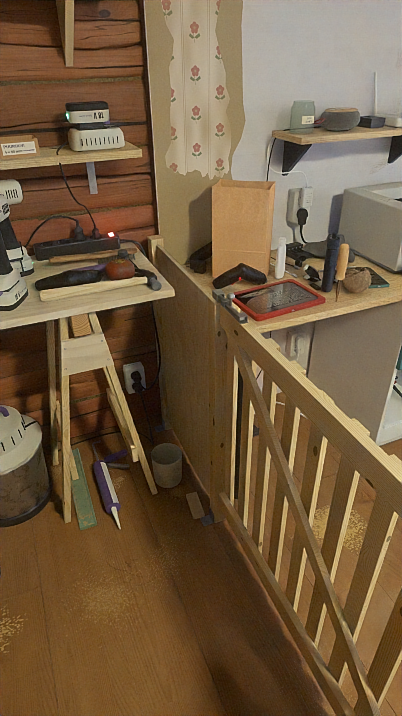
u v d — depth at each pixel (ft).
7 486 5.086
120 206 5.230
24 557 5.094
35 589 4.787
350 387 6.458
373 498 5.684
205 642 4.330
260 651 4.258
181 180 5.147
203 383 4.799
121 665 4.179
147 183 5.165
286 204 5.809
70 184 4.863
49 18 4.107
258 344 3.347
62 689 4.029
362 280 4.729
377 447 2.439
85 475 6.070
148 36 4.341
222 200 4.809
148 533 5.322
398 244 5.109
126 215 5.258
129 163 4.981
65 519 5.418
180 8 4.324
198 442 5.483
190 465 6.187
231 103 4.935
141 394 6.003
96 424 6.591
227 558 5.044
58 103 4.459
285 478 3.467
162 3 4.251
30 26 4.088
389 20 5.135
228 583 4.806
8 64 4.165
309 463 3.196
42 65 4.265
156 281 4.187
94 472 5.992
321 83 5.200
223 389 4.384
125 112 4.718
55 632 4.427
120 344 6.074
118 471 6.119
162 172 5.023
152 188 5.214
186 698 3.958
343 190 6.027
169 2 4.268
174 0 4.275
